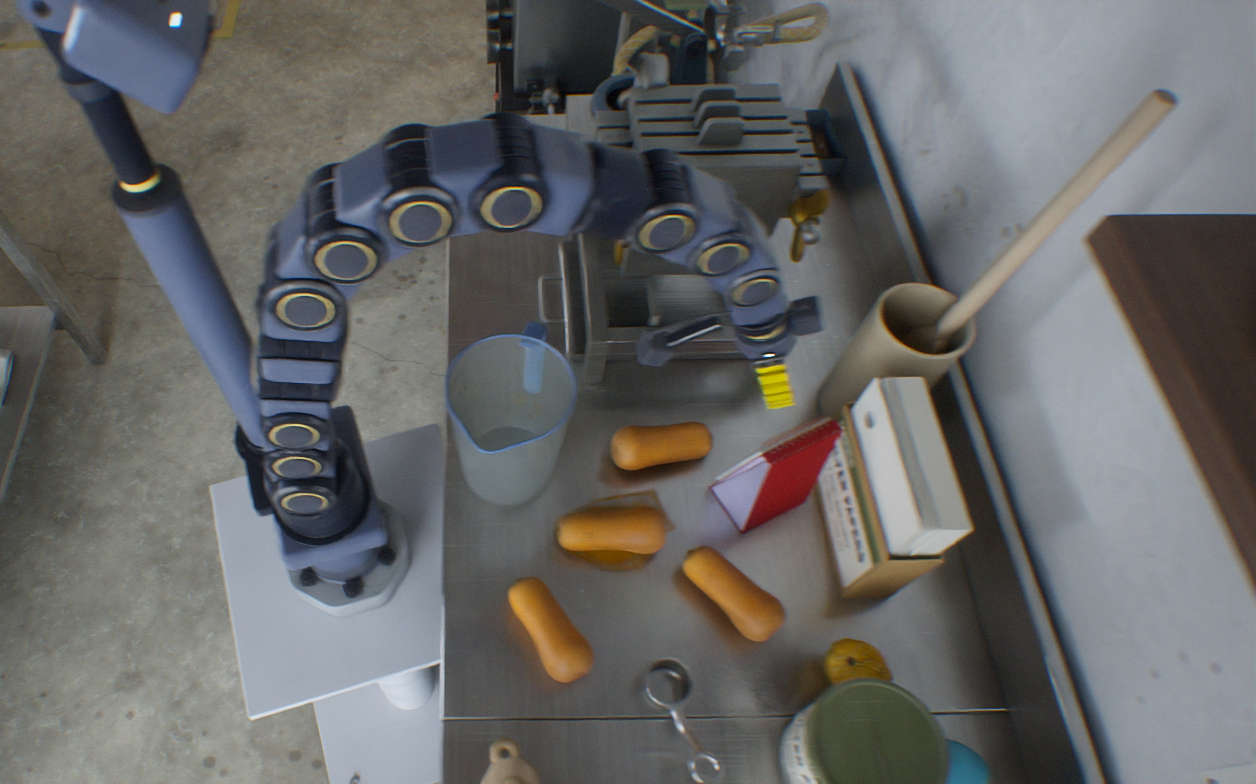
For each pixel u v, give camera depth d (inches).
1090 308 30.13
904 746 28.66
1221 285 18.34
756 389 41.45
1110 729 29.33
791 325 24.80
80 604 73.63
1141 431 27.80
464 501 38.99
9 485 79.95
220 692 69.32
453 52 110.28
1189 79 25.32
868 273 44.88
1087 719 30.51
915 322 37.01
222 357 28.08
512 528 38.22
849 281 44.65
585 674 34.80
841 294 44.23
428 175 17.42
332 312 20.61
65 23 17.08
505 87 70.38
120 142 20.15
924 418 31.77
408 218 17.74
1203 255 18.79
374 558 37.50
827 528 37.32
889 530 31.87
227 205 97.60
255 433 33.06
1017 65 33.94
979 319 37.17
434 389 83.54
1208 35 24.46
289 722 67.90
